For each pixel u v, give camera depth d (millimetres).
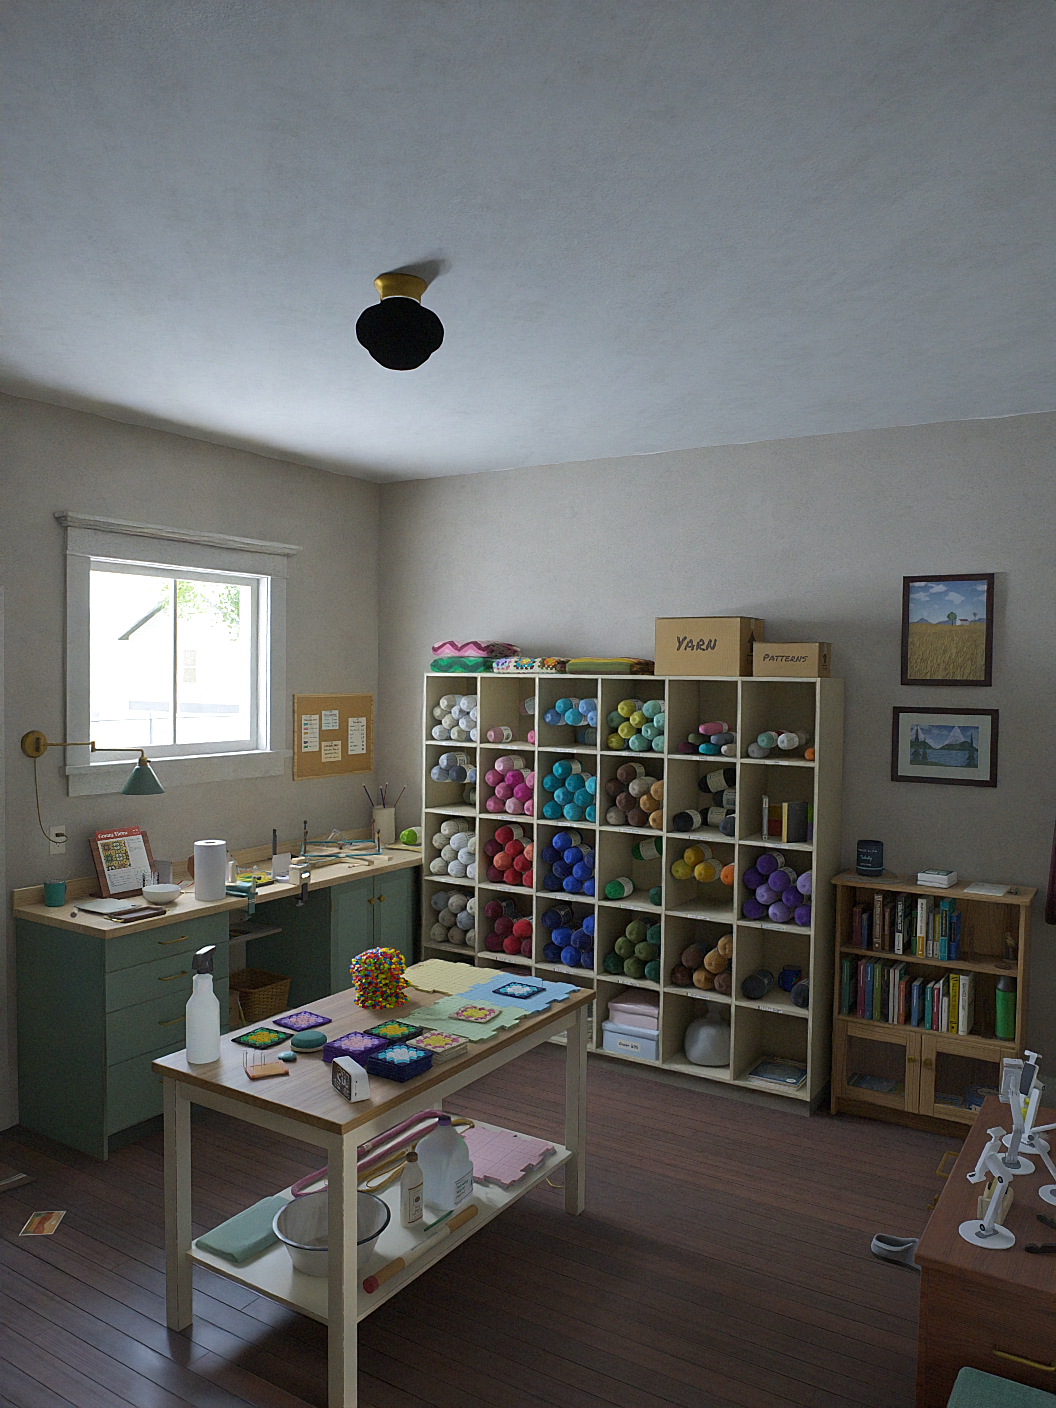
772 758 4382
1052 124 1941
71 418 4210
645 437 4641
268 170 2179
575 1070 3442
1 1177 3612
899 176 2166
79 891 4262
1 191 2273
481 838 5093
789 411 4142
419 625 5722
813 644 4239
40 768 4140
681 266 2679
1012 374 3574
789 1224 3407
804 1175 3749
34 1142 3911
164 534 4545
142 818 4563
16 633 4037
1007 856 4155
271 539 5170
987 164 2104
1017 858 4135
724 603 4776
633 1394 2579
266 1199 3072
